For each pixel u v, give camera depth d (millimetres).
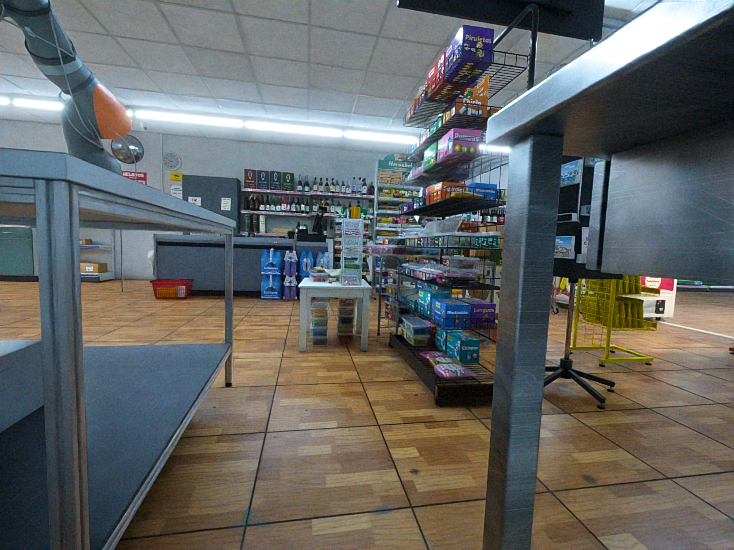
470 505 982
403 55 3277
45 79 4052
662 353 2626
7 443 820
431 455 1214
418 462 1171
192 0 2634
